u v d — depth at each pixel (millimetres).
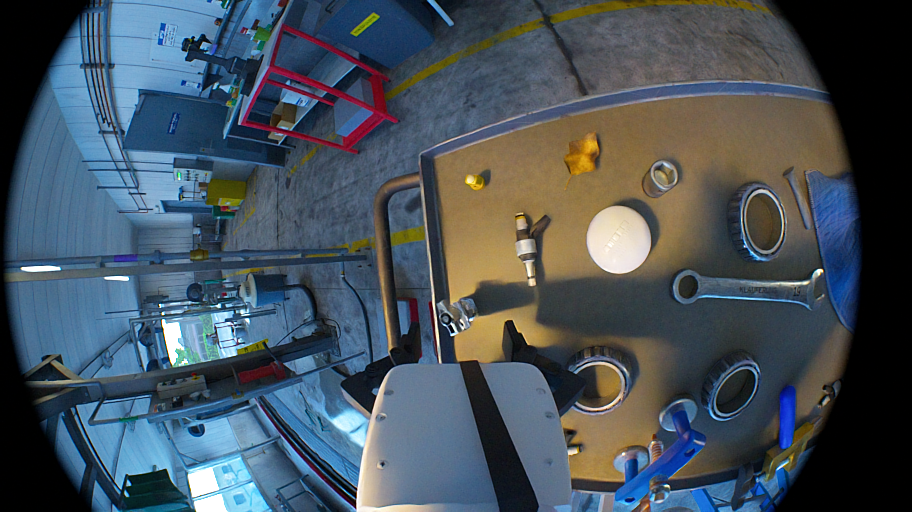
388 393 118
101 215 1871
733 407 83
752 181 89
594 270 198
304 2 1007
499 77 1056
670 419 129
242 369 1332
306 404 2717
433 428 91
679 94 124
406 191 1453
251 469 3742
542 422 88
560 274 218
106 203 2051
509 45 995
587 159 194
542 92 938
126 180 2157
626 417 167
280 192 2767
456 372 133
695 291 132
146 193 2968
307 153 2286
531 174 230
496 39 1032
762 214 84
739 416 78
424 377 129
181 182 3261
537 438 80
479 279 270
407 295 1476
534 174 228
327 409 2317
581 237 205
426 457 75
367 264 1679
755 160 82
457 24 1167
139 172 2214
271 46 742
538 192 227
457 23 1166
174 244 5955
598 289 196
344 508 2773
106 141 1100
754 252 85
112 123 942
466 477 64
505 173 247
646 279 168
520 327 243
